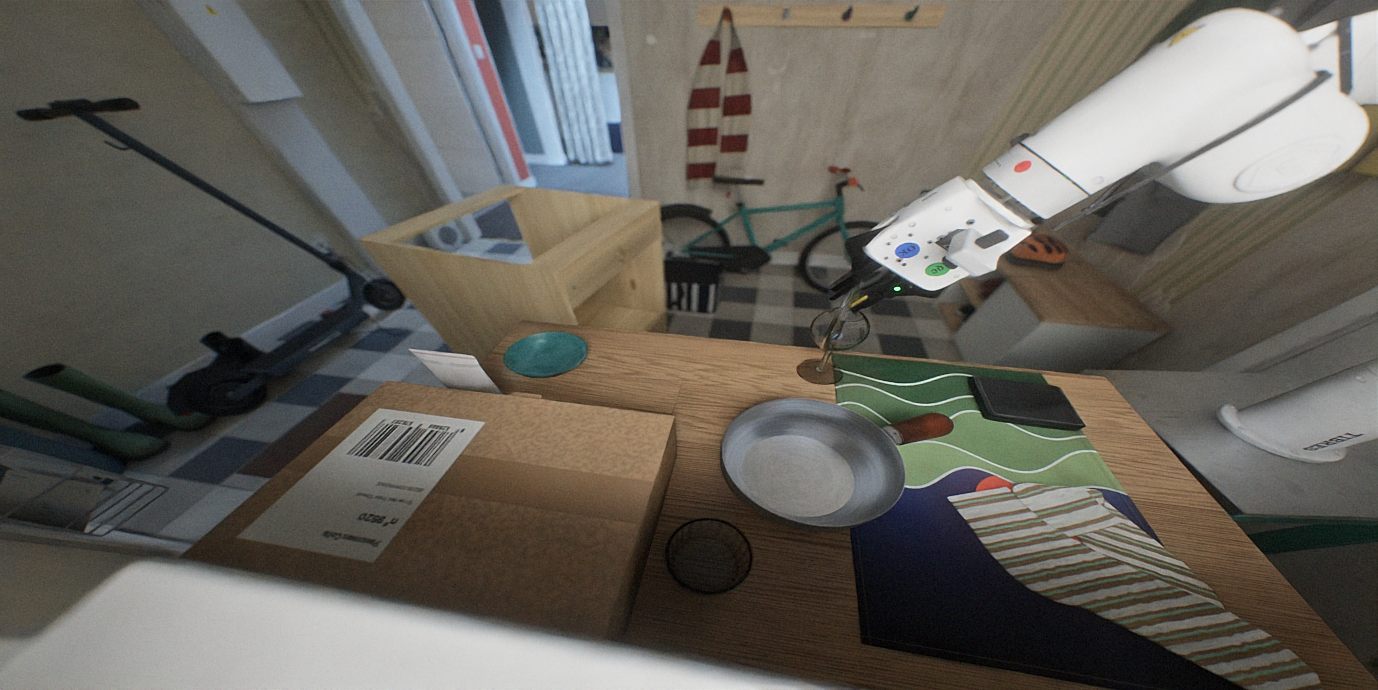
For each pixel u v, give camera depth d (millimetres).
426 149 2204
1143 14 1342
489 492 312
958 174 1866
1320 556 866
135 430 1419
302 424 1438
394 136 2149
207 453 1344
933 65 1542
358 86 1952
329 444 347
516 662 113
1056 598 345
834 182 1989
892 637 325
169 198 1433
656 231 1292
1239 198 268
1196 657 313
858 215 2120
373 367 1689
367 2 2405
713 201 2182
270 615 121
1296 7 958
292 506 302
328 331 1674
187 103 1432
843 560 374
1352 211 917
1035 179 283
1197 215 1241
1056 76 1513
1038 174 280
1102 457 466
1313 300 952
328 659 113
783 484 434
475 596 255
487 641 116
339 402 1523
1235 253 1124
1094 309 1313
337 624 120
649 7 1526
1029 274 1502
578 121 3875
